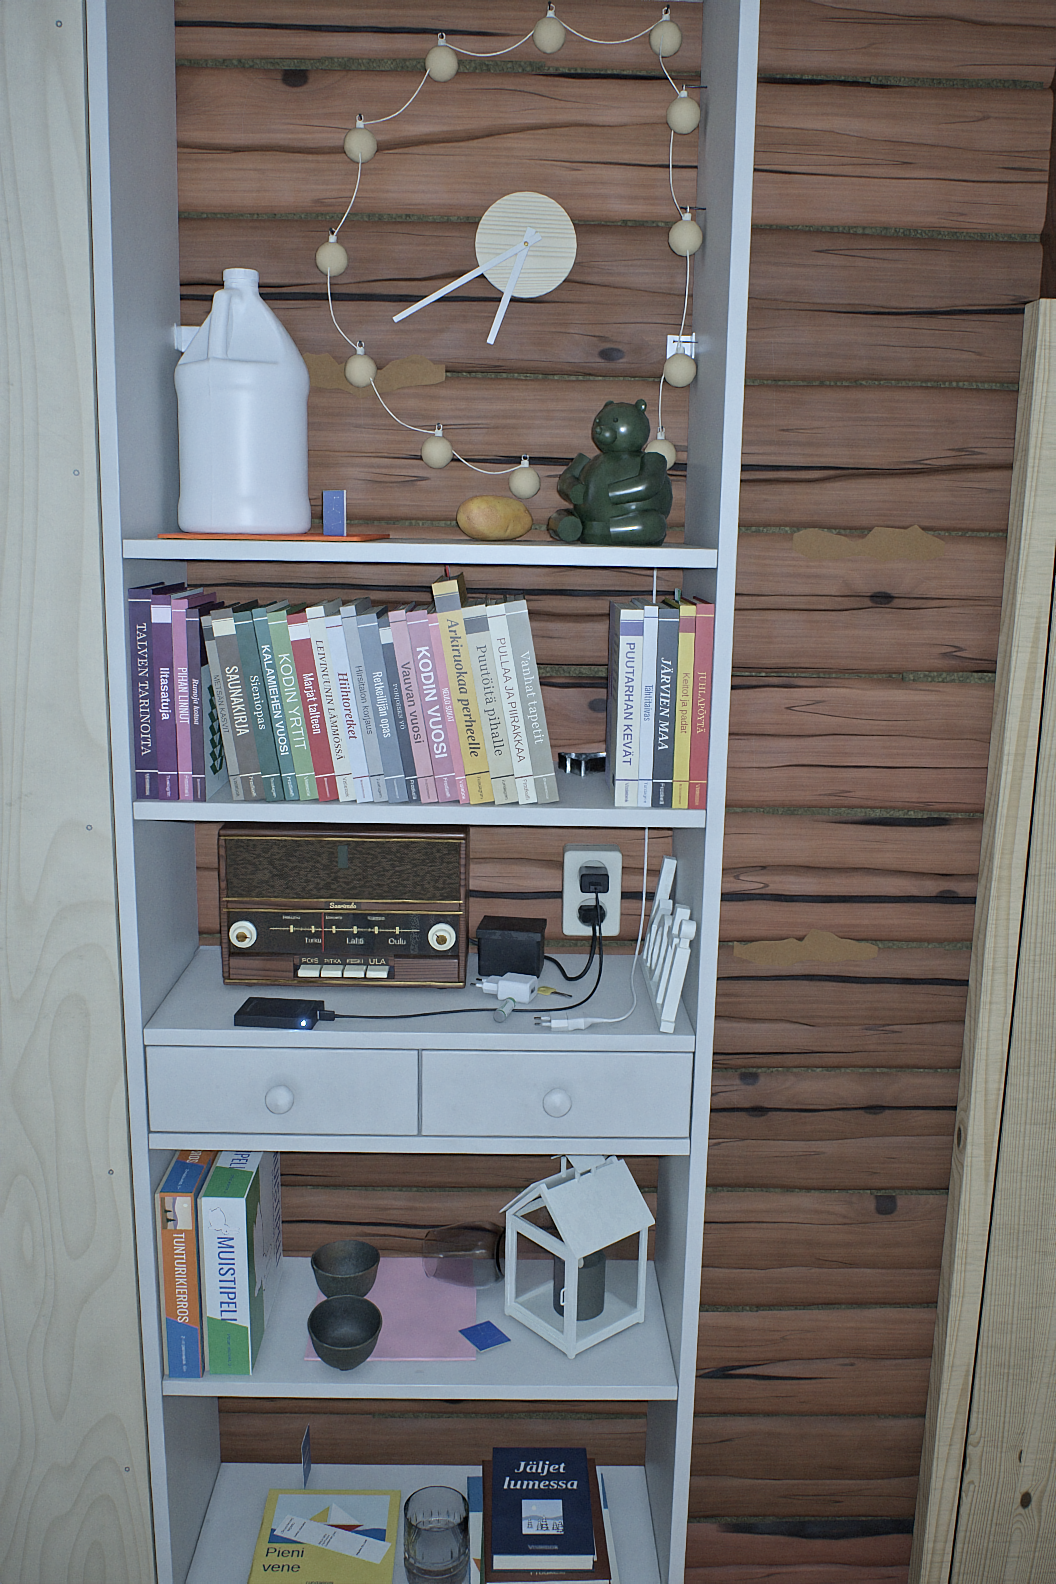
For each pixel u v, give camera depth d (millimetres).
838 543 1741
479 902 1829
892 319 1686
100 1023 1527
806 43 1617
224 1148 1565
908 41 1620
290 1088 1551
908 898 1841
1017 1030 1742
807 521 1740
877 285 1677
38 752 1463
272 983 1660
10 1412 1628
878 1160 1921
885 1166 1923
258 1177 1683
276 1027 1543
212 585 1738
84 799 1474
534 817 1492
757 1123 1904
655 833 1818
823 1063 1893
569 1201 1694
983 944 1736
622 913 1840
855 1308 1981
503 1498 1823
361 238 1657
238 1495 1913
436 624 1463
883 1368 1990
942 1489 1894
